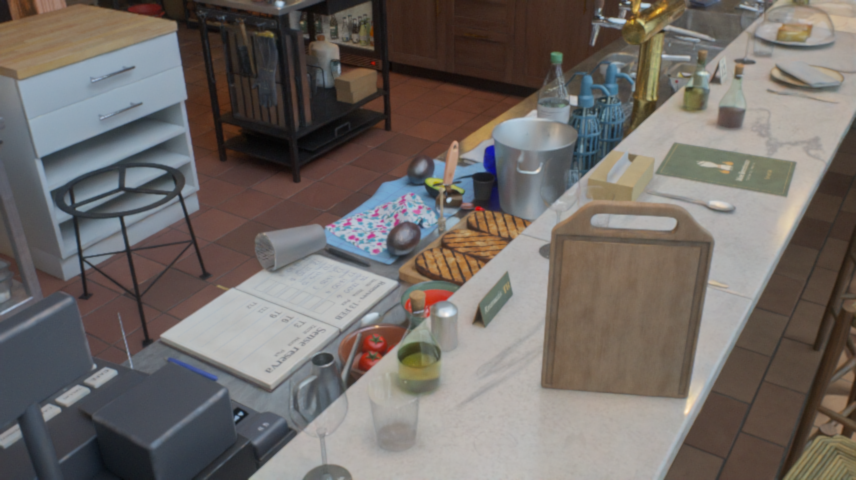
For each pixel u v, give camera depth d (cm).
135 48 342.0
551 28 495.4
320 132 453.2
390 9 552.5
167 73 359.5
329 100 462.6
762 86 250.0
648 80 238.5
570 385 128.6
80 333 98.3
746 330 310.0
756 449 256.1
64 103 320.6
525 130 212.5
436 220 204.4
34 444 97.1
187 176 393.8
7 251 365.5
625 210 112.5
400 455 117.5
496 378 132.0
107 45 328.8
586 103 208.9
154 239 378.7
